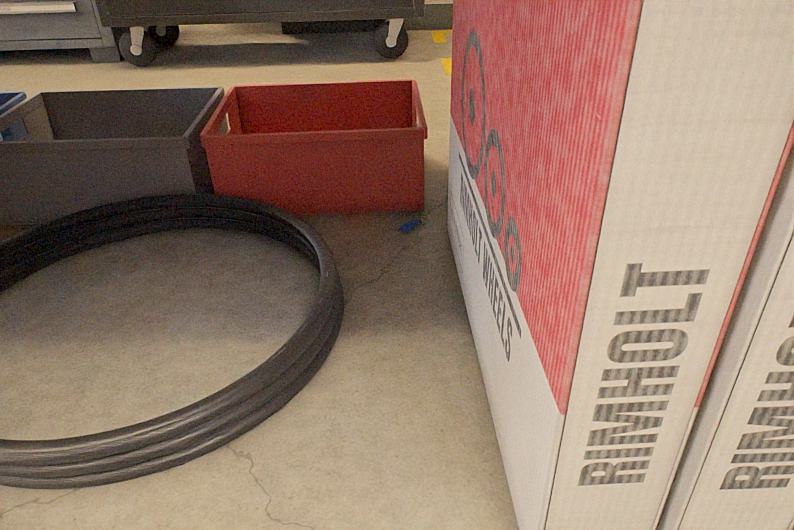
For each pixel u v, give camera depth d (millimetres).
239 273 1013
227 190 1143
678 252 370
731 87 315
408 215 1170
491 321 707
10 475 638
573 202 392
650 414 448
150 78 1997
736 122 325
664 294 387
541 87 455
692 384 433
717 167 339
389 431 721
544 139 453
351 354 837
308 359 771
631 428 455
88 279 1007
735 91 316
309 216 1175
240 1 1947
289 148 1103
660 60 305
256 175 1129
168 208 1101
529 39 482
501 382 662
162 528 620
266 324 897
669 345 411
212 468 682
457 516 625
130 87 1917
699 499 491
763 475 476
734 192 349
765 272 375
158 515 633
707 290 387
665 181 343
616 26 311
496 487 653
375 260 1037
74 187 1130
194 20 1971
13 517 635
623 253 368
